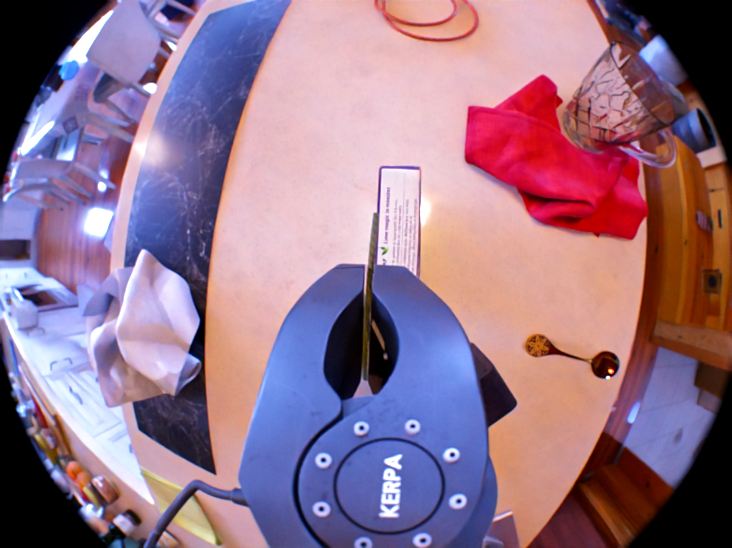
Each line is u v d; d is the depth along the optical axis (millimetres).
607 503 770
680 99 682
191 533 296
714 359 439
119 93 1318
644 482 652
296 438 61
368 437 63
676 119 877
